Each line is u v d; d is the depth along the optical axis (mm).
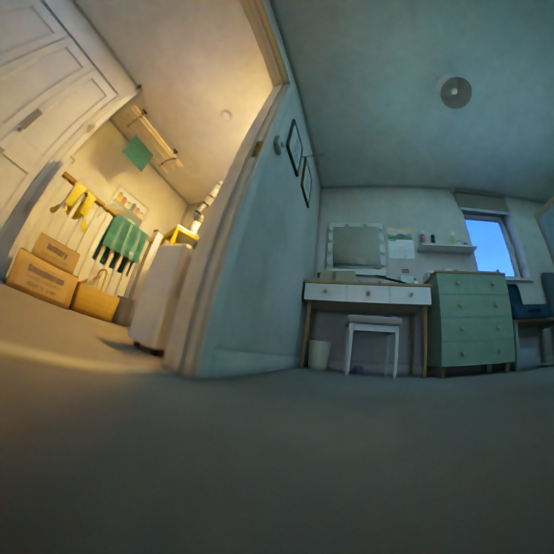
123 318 1434
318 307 1910
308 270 1968
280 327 1216
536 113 749
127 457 103
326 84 1416
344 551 50
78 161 1525
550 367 696
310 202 2009
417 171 2071
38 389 113
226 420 268
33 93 540
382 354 1685
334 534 65
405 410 398
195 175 2811
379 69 1154
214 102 1703
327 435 259
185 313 564
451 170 1867
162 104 1682
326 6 747
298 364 1667
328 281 1687
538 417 151
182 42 1046
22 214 736
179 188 3125
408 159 1960
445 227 1958
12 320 229
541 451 77
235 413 309
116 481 71
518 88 688
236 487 113
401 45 888
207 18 863
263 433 245
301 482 133
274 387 617
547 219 1049
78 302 1028
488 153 1430
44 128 728
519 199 1684
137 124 1747
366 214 2348
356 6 699
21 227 742
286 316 1326
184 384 412
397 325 1315
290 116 1297
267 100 1135
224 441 197
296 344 1620
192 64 1277
